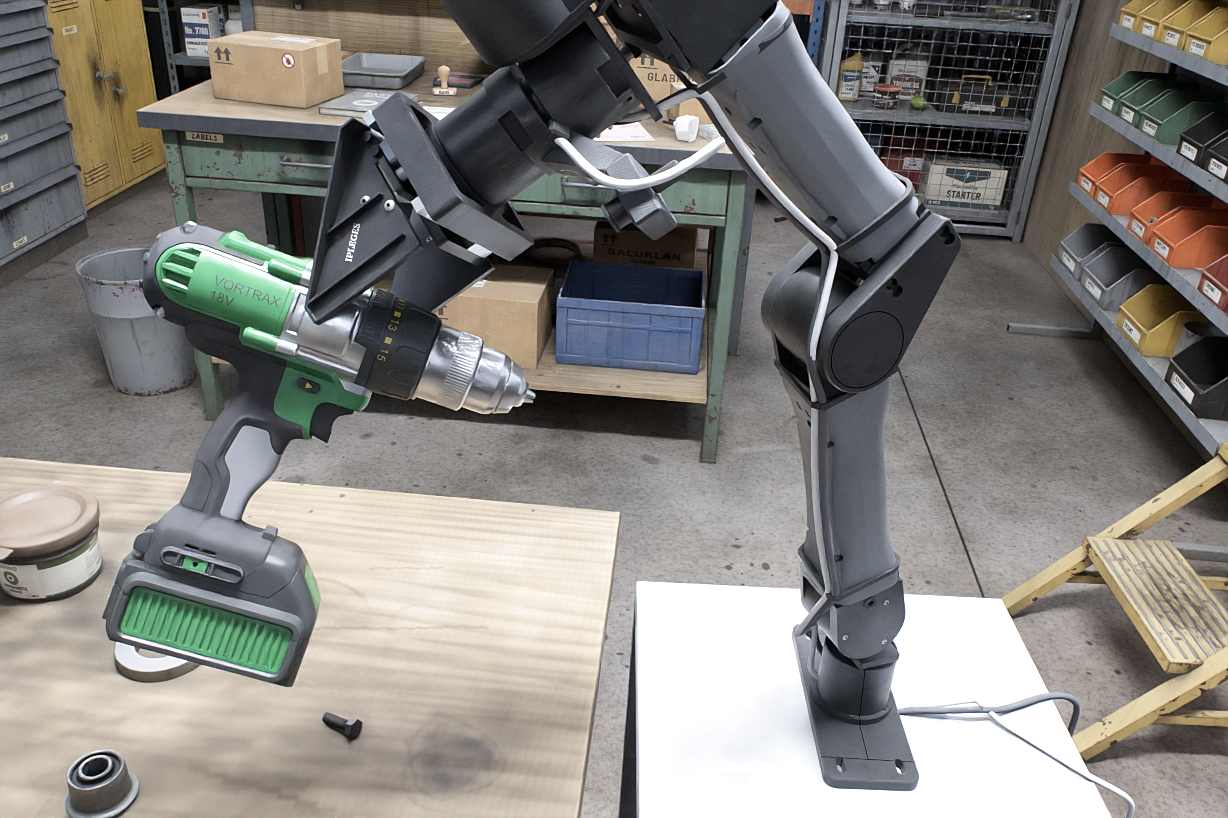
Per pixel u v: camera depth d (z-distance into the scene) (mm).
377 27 3027
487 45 506
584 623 883
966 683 920
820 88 574
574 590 922
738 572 2376
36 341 3258
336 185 536
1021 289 4132
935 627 987
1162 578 2051
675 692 892
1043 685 923
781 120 573
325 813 697
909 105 4427
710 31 539
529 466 2742
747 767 821
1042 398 3264
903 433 3011
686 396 2715
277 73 2513
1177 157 2710
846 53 4772
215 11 4872
